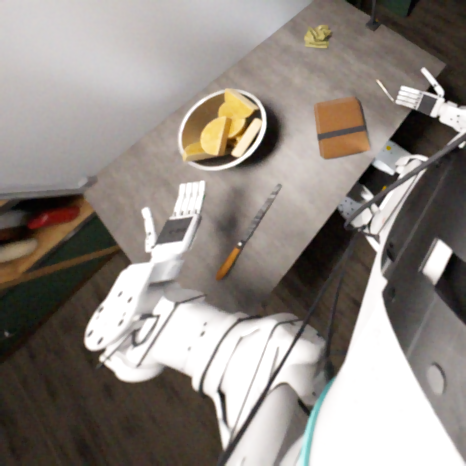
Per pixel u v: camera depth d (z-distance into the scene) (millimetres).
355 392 76
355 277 1140
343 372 91
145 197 633
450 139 1446
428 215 107
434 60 848
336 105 740
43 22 394
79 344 1014
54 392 952
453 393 57
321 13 928
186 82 703
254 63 822
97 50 478
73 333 1028
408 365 66
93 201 626
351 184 661
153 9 513
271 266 576
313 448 76
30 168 514
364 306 118
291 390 132
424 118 1500
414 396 63
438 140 1441
